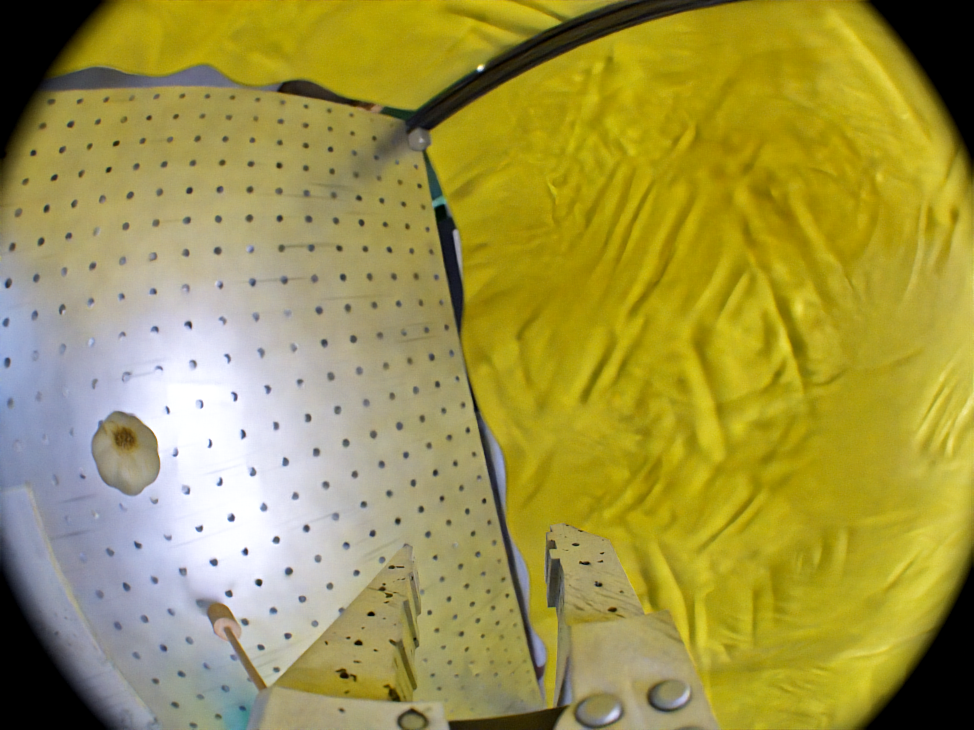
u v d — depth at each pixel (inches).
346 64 10.01
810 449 8.17
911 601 3.88
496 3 8.09
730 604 9.87
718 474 10.27
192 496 6.83
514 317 13.49
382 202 13.03
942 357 4.11
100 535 4.29
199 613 5.85
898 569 4.86
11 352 2.80
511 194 13.77
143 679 3.39
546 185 12.84
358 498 10.62
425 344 13.62
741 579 9.72
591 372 11.97
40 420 3.46
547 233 12.97
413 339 13.23
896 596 4.50
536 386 13.35
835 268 6.52
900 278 4.92
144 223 6.26
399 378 12.54
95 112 3.91
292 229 10.04
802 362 7.78
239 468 8.03
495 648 13.66
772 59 5.97
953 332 3.65
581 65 9.98
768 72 6.34
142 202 6.12
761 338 8.46
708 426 10.30
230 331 8.37
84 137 3.87
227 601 6.66
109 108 4.29
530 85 11.30
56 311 4.06
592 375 11.97
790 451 8.66
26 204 2.76
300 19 6.38
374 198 12.59
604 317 11.29
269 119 9.26
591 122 10.88
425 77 12.00
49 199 3.38
